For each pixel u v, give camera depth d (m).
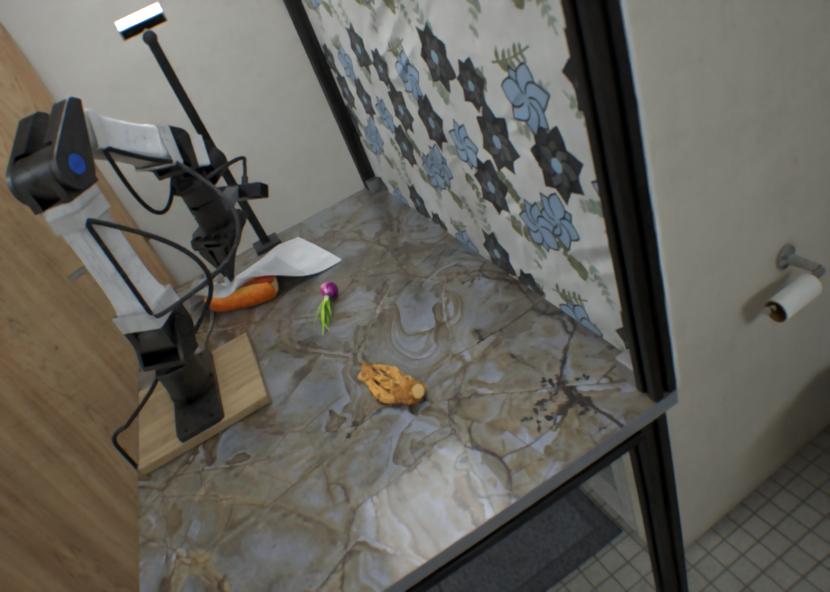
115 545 1.652
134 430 1.539
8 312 1.297
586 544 1.417
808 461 1.382
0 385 1.350
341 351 0.868
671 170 0.837
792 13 0.830
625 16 0.400
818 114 0.946
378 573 0.550
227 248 1.036
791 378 1.246
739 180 0.914
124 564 1.690
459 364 0.750
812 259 1.104
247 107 1.519
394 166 1.155
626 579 1.322
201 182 0.949
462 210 0.919
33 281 1.295
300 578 0.575
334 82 1.231
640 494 0.723
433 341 0.808
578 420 0.613
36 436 1.434
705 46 0.778
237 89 1.492
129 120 1.409
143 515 0.729
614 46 0.408
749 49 0.818
